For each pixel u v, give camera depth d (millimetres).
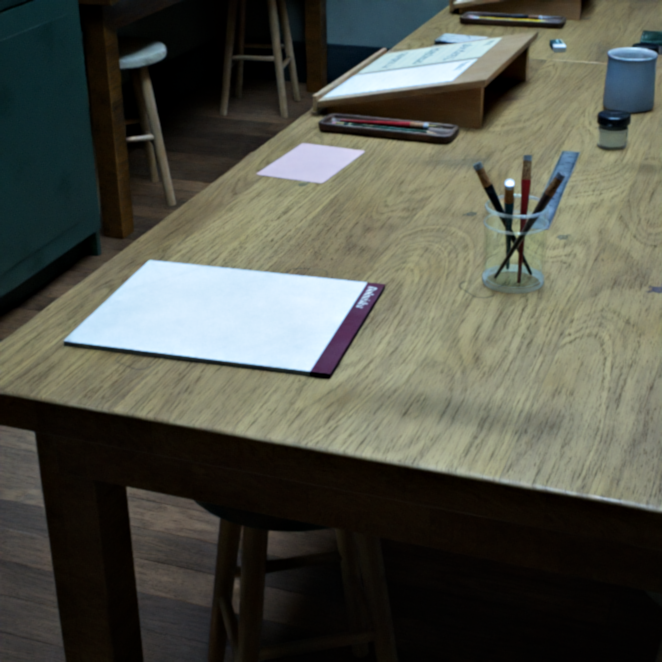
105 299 1373
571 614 2068
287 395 1173
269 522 1532
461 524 1143
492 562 2197
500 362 1227
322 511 1192
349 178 1719
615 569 1106
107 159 3483
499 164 1763
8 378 1211
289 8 4985
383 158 1794
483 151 1816
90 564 1339
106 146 3466
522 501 1038
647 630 2028
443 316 1322
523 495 1035
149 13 3548
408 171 1741
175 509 2357
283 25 4680
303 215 1594
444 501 1065
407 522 1163
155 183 4005
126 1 3419
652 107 1986
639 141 1848
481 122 1915
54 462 1286
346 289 1373
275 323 1299
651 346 1253
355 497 1171
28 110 3011
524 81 2156
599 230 1534
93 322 1308
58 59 3103
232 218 1588
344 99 1961
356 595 1840
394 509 1162
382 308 1342
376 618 1686
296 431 1114
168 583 2156
